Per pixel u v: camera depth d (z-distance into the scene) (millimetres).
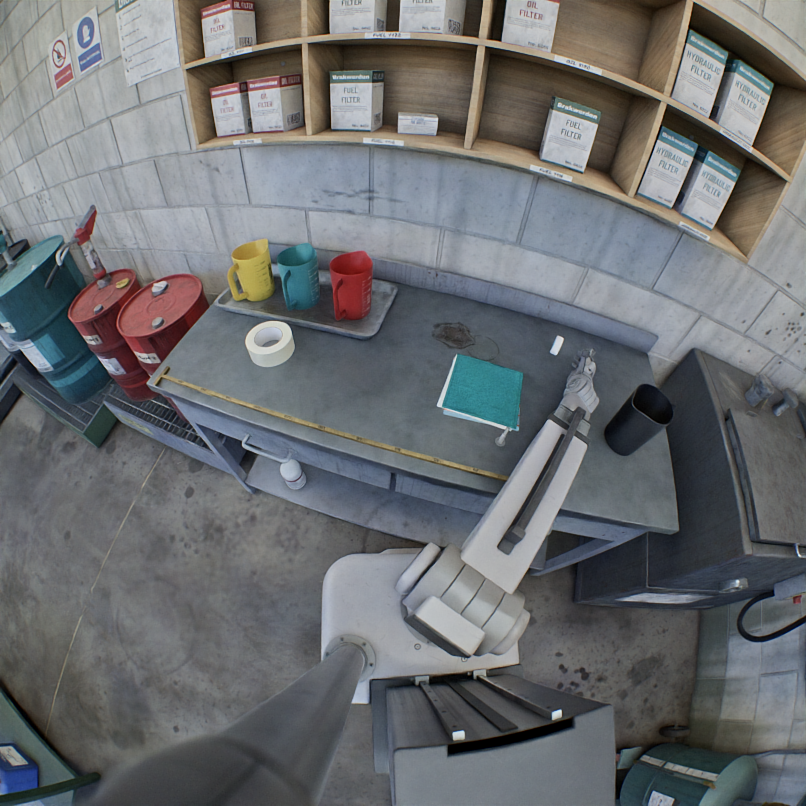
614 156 588
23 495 1311
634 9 287
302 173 881
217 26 423
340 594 525
